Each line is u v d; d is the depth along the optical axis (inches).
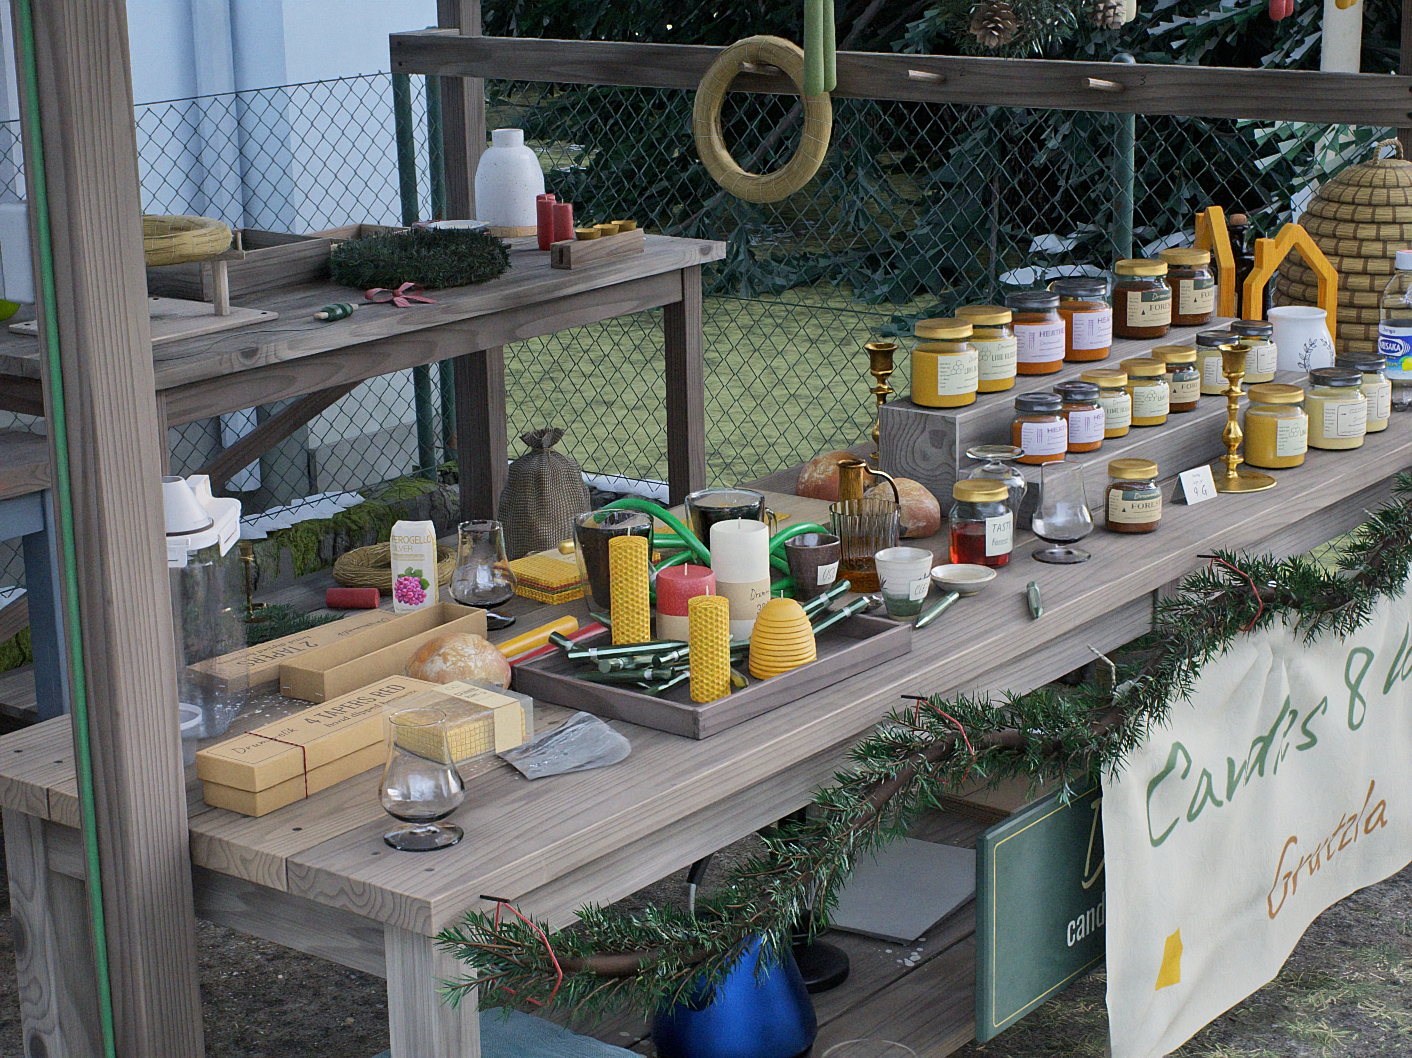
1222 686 125.61
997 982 117.00
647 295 205.00
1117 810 119.76
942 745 104.79
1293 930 136.58
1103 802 119.23
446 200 225.37
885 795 102.46
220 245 176.65
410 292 190.14
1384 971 154.41
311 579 223.31
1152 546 124.31
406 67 216.95
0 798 98.44
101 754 89.88
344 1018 151.51
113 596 87.94
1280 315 151.54
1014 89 183.54
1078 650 120.52
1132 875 121.32
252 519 221.61
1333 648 134.20
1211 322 149.76
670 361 210.54
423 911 86.05
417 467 242.92
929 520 126.26
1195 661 119.06
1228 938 131.35
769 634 105.47
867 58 190.18
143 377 87.67
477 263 191.53
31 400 173.19
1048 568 121.15
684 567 109.77
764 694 102.42
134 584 88.57
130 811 89.81
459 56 213.27
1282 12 142.91
